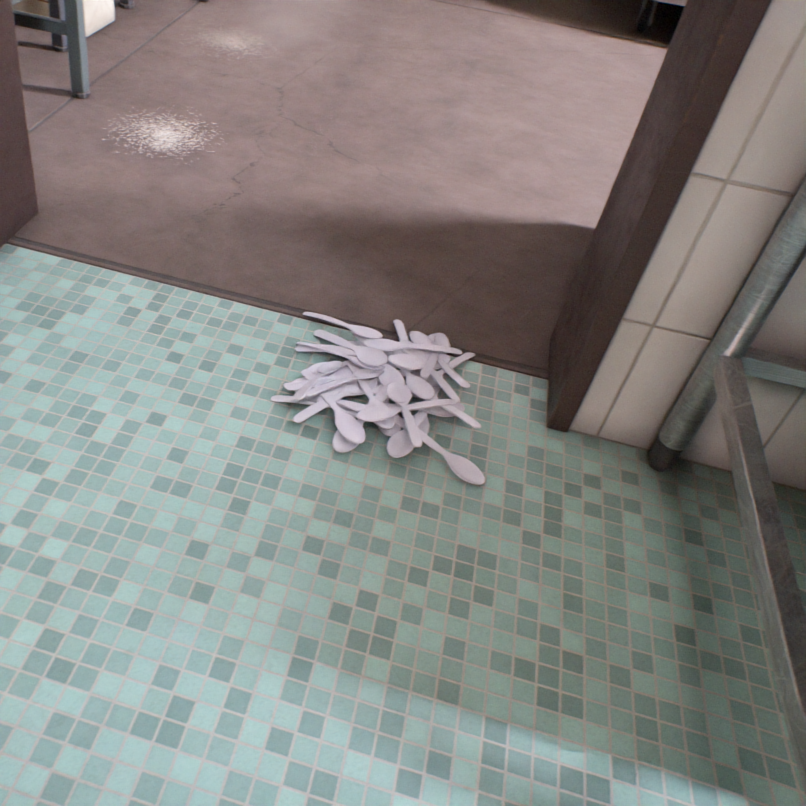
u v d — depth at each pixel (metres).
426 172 1.675
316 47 2.168
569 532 0.977
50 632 0.806
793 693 0.614
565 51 2.365
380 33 2.311
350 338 1.221
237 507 0.950
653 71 2.315
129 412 1.050
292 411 1.084
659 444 1.052
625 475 1.062
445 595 0.889
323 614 0.854
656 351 1.002
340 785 0.725
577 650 0.855
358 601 0.871
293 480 0.991
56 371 1.095
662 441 1.043
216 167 1.593
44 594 0.838
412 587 0.892
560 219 1.580
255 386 1.115
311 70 2.038
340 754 0.746
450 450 1.061
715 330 0.963
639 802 0.741
